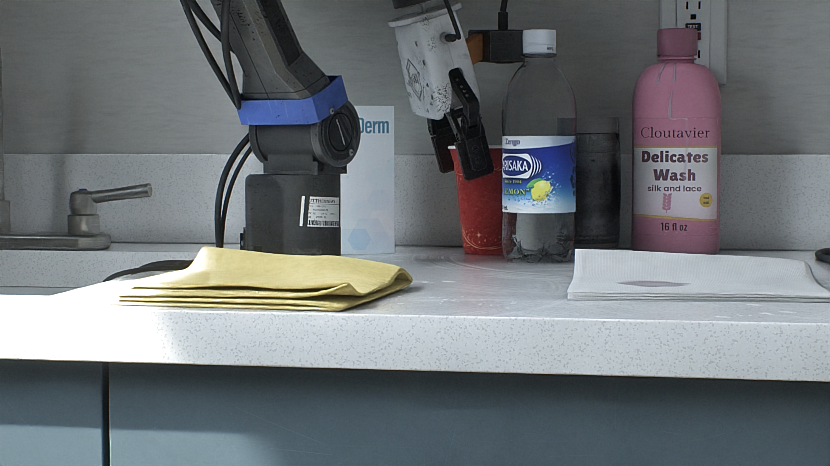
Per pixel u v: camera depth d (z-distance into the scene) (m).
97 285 1.226
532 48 1.427
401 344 1.026
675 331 0.992
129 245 1.656
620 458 1.025
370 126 1.529
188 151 1.694
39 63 1.719
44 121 1.723
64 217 1.707
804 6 1.563
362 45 1.650
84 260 1.579
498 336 1.014
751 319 0.997
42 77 1.720
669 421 1.018
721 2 1.573
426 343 1.023
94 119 1.712
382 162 1.534
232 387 1.072
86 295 1.151
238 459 1.075
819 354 0.976
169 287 1.092
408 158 1.631
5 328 1.078
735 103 1.582
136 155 1.687
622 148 1.607
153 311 1.057
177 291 1.080
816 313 1.029
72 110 1.716
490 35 1.489
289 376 1.064
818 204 1.556
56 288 1.587
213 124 1.687
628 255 1.266
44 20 1.715
